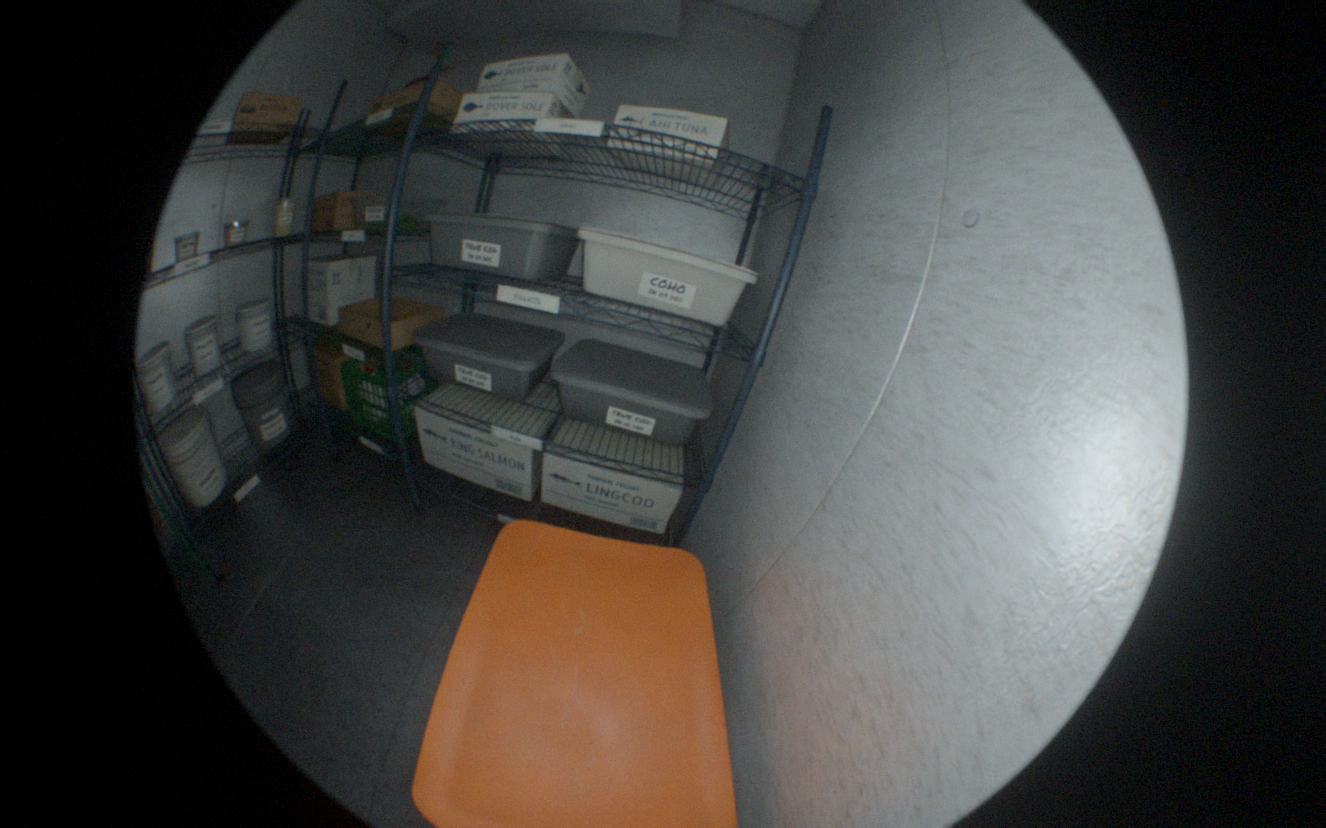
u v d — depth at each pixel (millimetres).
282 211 332
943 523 162
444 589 672
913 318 256
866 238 353
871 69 269
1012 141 75
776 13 517
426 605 590
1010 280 125
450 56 598
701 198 907
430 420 830
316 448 814
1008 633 53
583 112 807
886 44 197
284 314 624
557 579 420
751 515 539
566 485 925
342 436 972
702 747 199
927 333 231
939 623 118
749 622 395
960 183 164
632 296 706
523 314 1118
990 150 108
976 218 153
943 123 160
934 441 201
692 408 763
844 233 416
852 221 392
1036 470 88
